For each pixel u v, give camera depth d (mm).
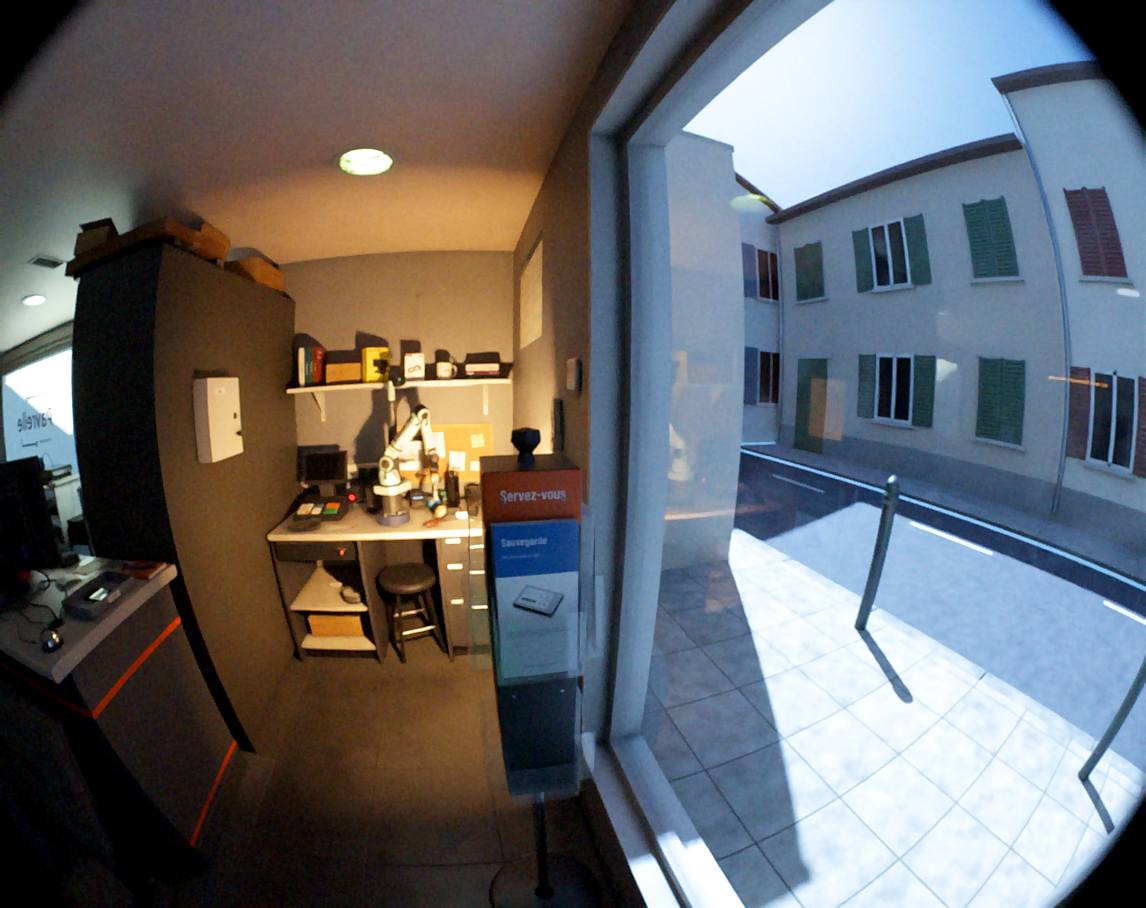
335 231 1653
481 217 1722
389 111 814
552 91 803
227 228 1280
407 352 2252
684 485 3036
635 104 671
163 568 881
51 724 243
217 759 871
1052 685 953
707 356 2890
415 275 2175
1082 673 832
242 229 1344
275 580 1707
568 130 983
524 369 1933
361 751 1305
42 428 1515
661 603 2631
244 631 1319
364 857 821
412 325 2229
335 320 2114
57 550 566
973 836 482
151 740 585
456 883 793
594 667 1073
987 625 1796
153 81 295
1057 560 2247
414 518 2001
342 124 822
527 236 1760
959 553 3029
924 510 4529
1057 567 2122
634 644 1037
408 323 2222
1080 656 964
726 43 398
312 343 2105
